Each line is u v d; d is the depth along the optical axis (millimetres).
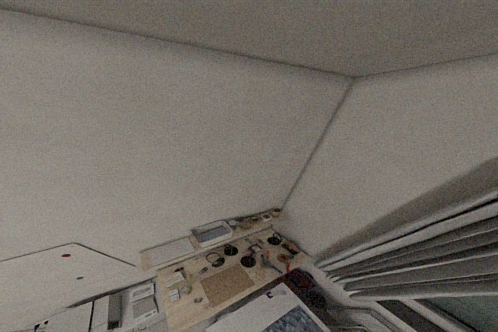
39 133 345
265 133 640
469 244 496
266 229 1766
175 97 404
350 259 906
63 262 702
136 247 888
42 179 417
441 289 593
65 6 221
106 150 430
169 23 260
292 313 1079
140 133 434
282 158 834
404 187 656
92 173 462
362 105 641
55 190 453
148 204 663
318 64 461
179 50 339
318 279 1544
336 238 1098
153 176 564
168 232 914
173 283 1154
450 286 583
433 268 632
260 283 1189
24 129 330
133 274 1164
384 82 561
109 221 641
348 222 958
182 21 255
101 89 334
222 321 1037
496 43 332
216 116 492
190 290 1121
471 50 366
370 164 717
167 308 1034
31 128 333
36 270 666
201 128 501
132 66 327
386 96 574
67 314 995
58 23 253
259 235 1676
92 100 341
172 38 309
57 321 961
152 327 1533
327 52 376
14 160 362
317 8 225
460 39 315
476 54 389
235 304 1721
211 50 363
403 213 703
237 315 1069
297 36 302
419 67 486
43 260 638
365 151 709
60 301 994
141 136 441
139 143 454
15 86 283
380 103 595
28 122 324
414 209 664
